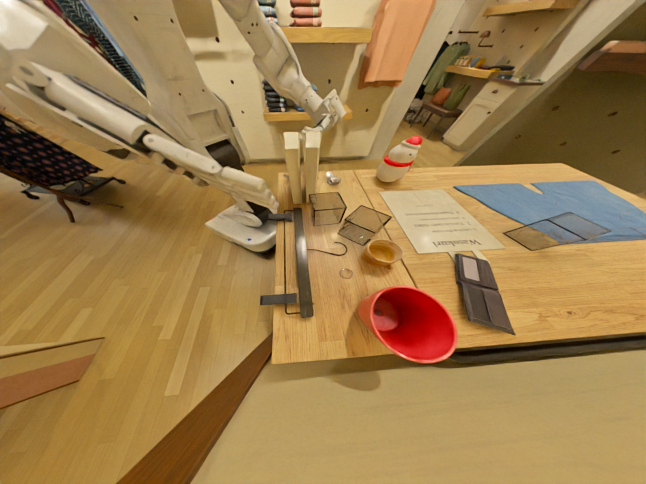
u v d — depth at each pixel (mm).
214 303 1043
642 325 248
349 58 1285
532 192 461
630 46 781
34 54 91
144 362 851
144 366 840
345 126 1802
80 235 1401
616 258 325
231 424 201
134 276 1160
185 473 138
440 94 2584
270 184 1913
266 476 139
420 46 1286
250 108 1572
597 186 481
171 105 358
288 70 519
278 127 1764
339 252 332
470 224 381
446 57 2530
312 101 567
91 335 927
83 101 85
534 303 268
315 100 566
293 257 325
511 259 323
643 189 1255
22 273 1171
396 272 304
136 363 848
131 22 255
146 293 1083
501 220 393
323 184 490
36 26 88
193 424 194
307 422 196
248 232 978
